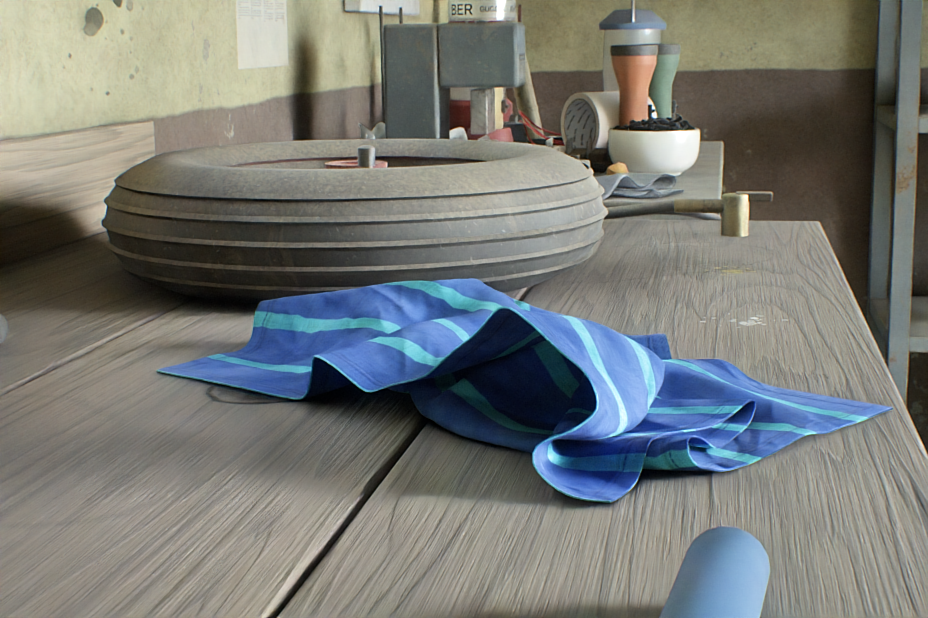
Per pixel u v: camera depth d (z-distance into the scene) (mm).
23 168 1144
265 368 748
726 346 797
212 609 440
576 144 2255
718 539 422
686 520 514
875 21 2894
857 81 2920
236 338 835
